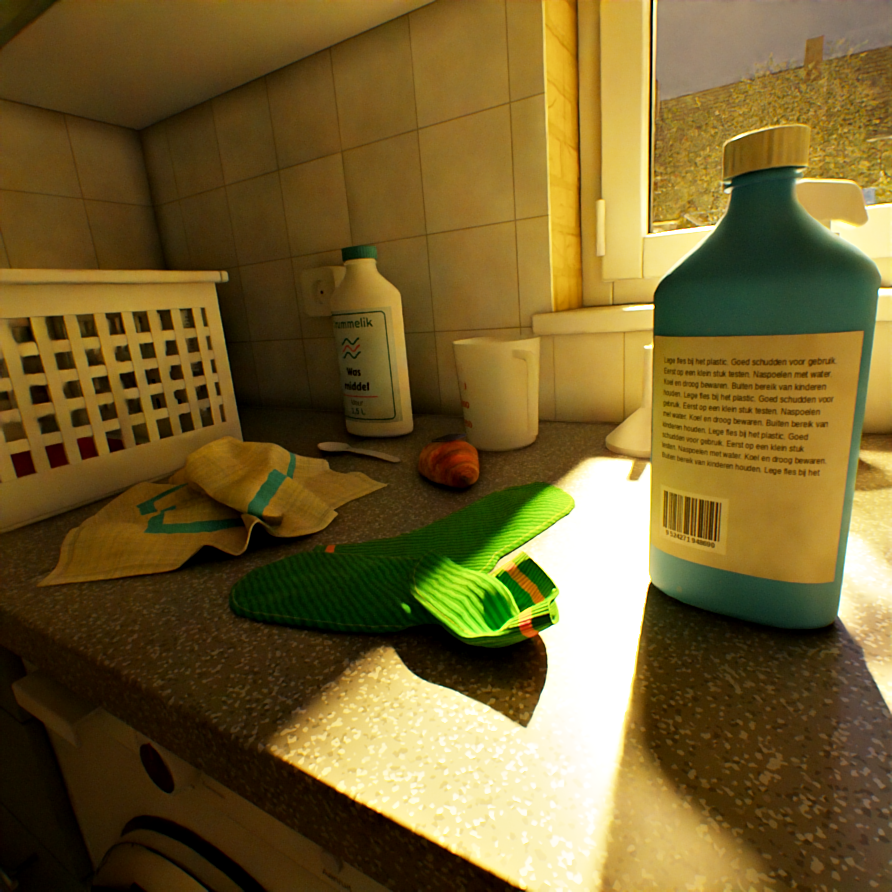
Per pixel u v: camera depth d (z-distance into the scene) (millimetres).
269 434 842
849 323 229
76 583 392
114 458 590
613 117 745
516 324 769
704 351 260
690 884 162
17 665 559
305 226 922
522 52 669
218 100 950
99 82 857
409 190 801
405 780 206
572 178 783
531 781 201
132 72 833
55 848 642
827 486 247
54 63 783
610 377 719
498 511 452
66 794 607
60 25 687
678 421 279
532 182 705
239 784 244
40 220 943
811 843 170
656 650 268
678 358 272
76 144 986
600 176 793
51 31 698
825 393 237
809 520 253
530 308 752
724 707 228
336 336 758
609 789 195
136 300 601
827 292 227
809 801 184
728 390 257
